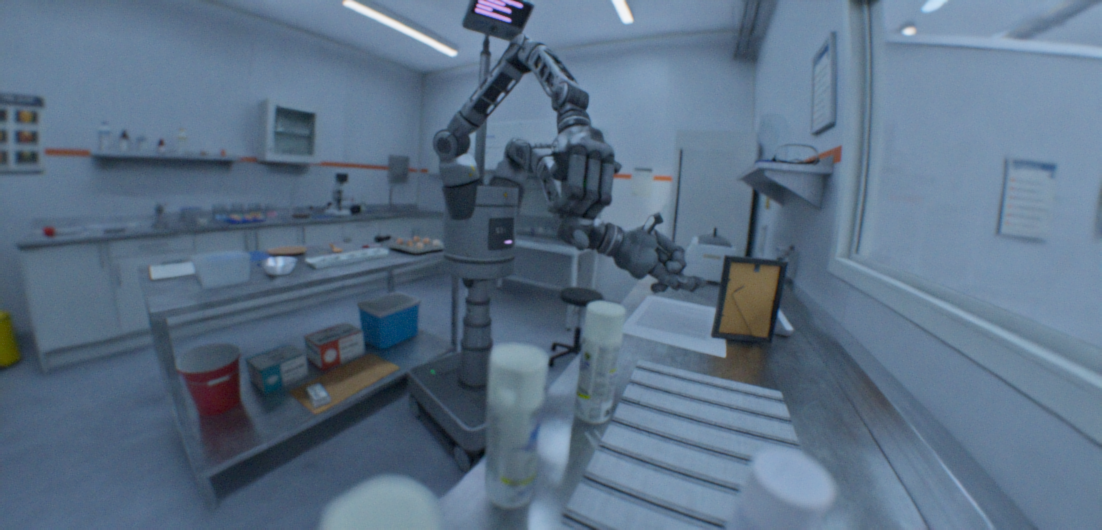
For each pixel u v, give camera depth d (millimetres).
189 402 1229
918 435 315
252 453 1066
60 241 1344
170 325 2018
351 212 3601
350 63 3719
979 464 240
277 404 1366
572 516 339
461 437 1316
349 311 3088
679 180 2501
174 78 2199
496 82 1148
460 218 1394
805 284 1085
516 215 1537
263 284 1149
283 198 3264
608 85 3392
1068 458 139
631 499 362
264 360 1496
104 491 811
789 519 180
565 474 409
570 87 741
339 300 3348
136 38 1881
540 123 2931
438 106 4669
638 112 3260
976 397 275
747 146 2205
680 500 355
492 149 3223
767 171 1091
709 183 2374
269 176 3101
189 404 1216
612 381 516
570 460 436
